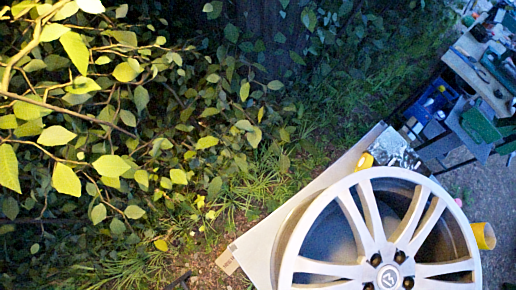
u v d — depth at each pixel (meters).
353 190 0.433
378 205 0.594
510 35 0.938
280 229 0.558
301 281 0.504
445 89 1.517
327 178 0.635
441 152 0.772
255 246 0.548
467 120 0.597
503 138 0.510
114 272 0.961
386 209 0.587
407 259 0.350
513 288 0.828
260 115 0.704
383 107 1.568
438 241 0.394
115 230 0.517
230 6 0.699
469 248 0.322
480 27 0.822
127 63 0.419
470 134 0.585
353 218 0.367
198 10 0.856
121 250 1.026
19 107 0.256
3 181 0.206
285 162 0.778
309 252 0.539
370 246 0.360
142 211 0.534
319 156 1.361
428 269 0.328
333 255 0.534
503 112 0.630
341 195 0.381
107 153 0.706
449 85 1.536
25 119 0.252
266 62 1.003
